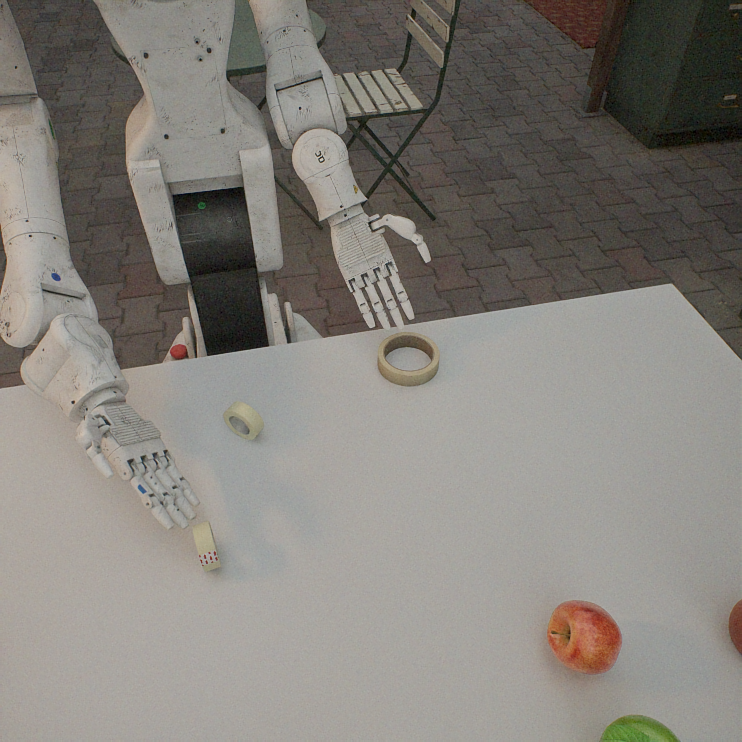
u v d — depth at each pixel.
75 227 2.543
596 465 0.856
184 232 0.955
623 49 3.077
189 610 0.715
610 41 3.037
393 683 0.662
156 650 0.684
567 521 0.796
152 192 0.880
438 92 2.194
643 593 0.731
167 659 0.677
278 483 0.833
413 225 0.903
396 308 0.953
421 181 2.807
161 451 0.784
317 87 0.859
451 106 3.348
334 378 0.965
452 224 2.573
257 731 0.630
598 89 3.202
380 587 0.734
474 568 0.751
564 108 3.337
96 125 3.174
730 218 2.612
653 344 1.021
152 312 2.185
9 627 0.700
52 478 0.837
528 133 3.137
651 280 2.324
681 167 2.907
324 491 0.825
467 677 0.666
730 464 0.858
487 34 4.107
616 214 2.630
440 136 3.109
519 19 4.309
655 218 2.609
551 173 2.868
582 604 0.657
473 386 0.955
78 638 0.692
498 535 0.782
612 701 0.651
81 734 0.627
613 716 0.641
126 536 0.778
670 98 2.815
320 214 0.903
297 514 0.801
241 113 0.864
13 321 0.788
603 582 0.740
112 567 0.750
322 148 0.858
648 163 2.931
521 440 0.884
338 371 0.976
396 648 0.687
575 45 3.989
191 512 0.755
